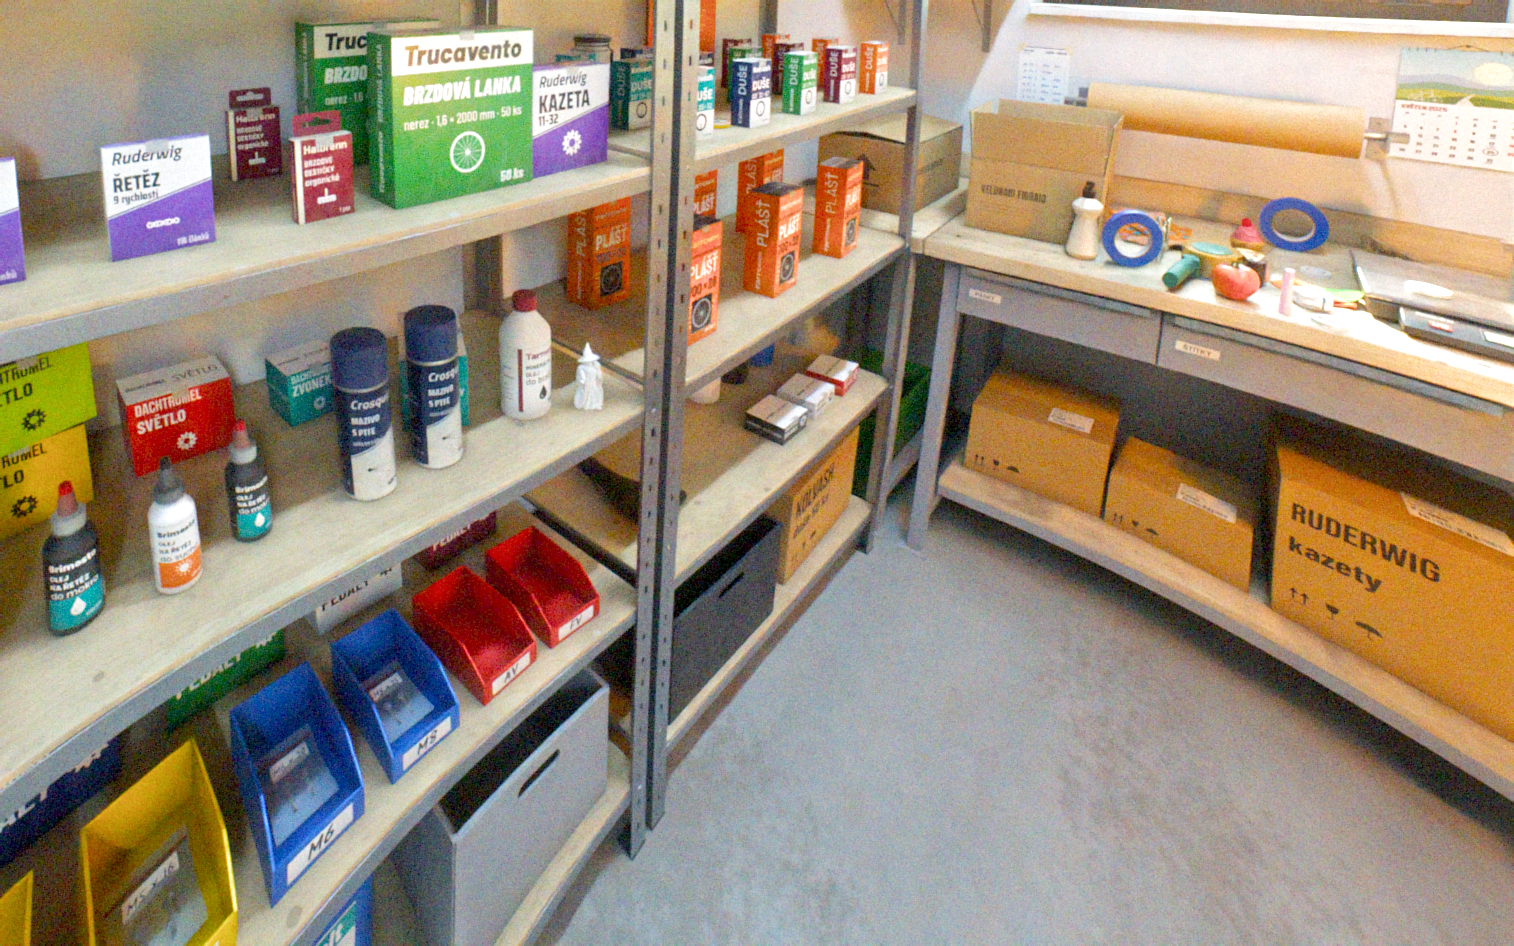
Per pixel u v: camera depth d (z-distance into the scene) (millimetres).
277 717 858
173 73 961
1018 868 1139
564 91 971
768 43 1809
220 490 806
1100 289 1445
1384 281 1278
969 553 1777
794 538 1553
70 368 753
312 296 1129
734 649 1363
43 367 728
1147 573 1483
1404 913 1173
